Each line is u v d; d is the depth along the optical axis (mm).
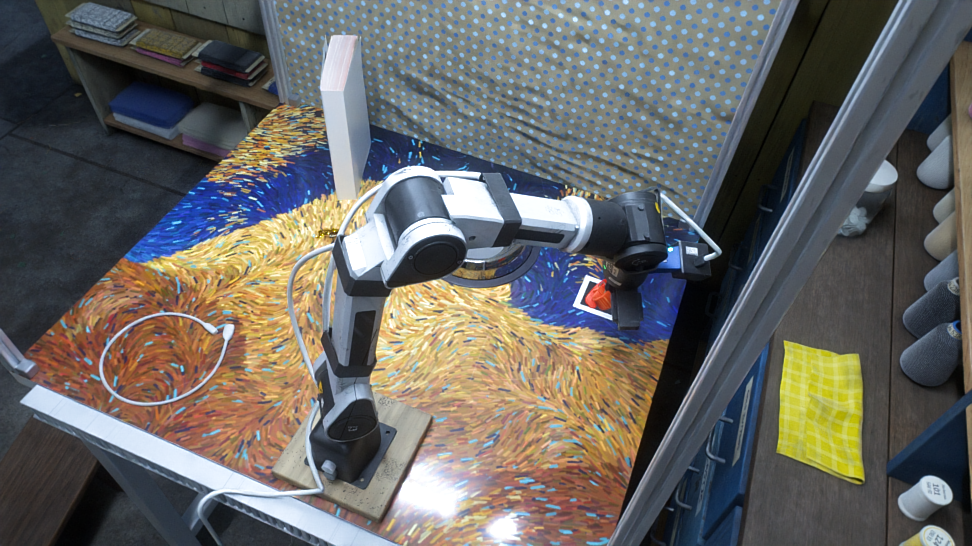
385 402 970
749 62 998
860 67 1642
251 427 957
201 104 2660
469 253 1175
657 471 503
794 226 310
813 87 1716
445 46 1182
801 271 326
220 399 982
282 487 906
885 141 267
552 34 1088
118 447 948
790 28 1639
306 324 1070
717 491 1083
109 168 2583
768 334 363
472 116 1266
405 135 1365
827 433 980
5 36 3073
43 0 2585
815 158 299
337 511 889
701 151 1132
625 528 589
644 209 742
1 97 2809
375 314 695
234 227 1191
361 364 753
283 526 910
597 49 1076
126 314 1067
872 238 1232
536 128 1229
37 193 2482
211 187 1249
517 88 1185
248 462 925
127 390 985
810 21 1612
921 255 1211
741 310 359
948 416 837
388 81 1286
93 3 2368
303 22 1266
